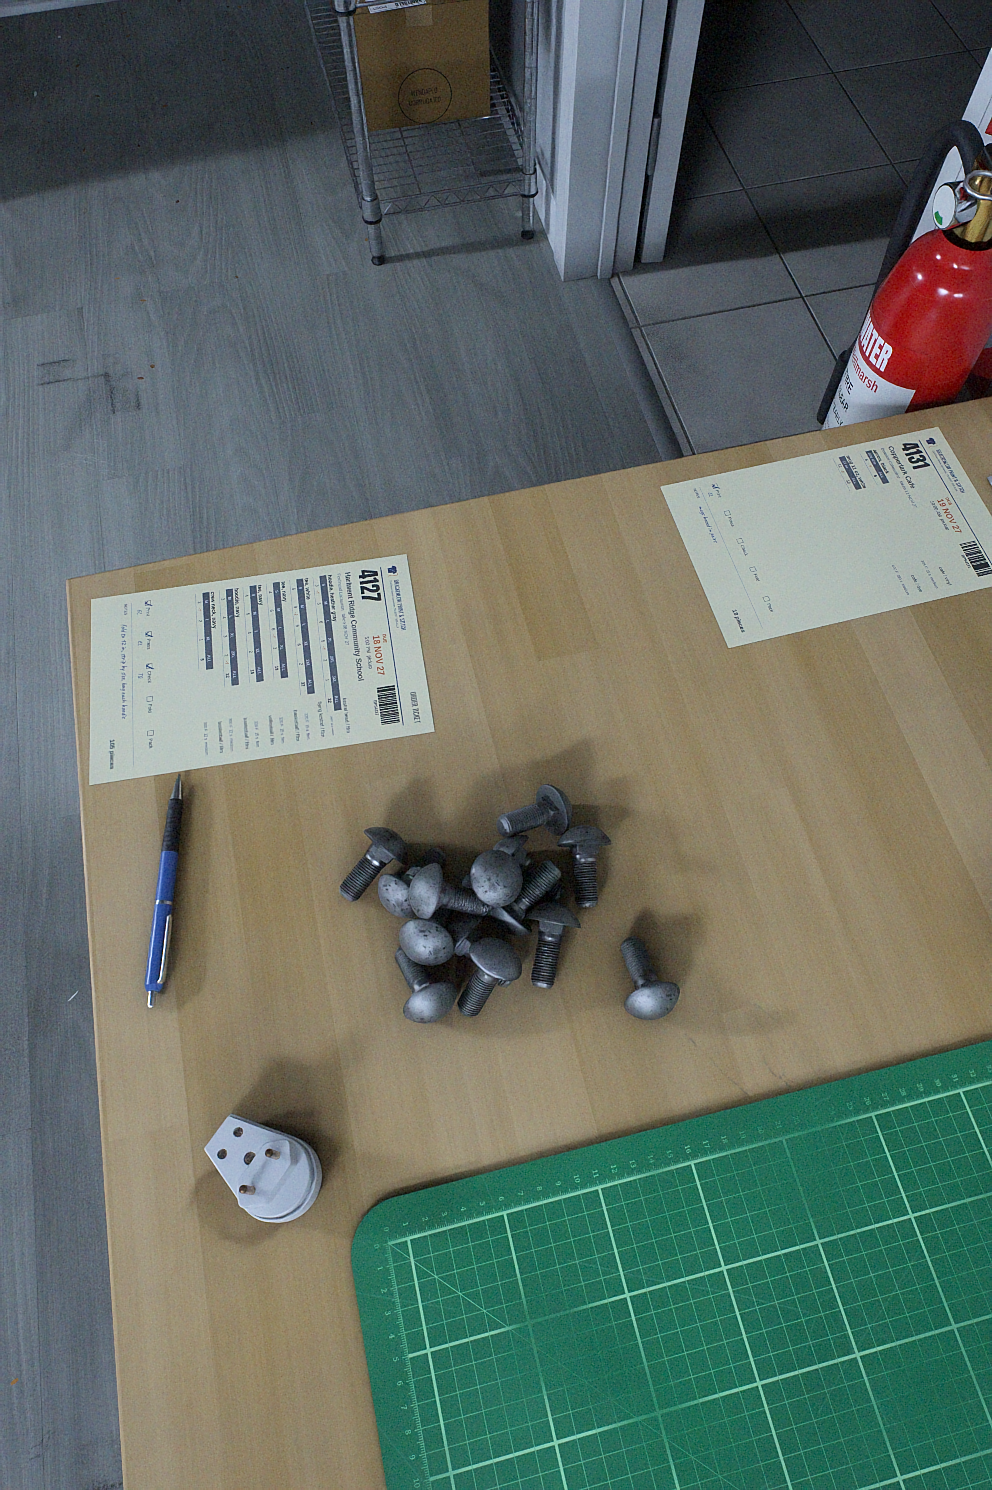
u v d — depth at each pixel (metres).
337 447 1.770
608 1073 0.534
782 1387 0.469
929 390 0.741
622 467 1.743
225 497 1.723
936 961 0.559
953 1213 0.501
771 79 2.224
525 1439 0.461
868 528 0.690
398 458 1.757
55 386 1.840
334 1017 0.549
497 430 1.783
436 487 1.728
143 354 1.874
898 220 0.728
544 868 0.553
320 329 1.898
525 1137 0.521
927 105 2.178
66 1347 1.172
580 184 1.769
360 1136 0.522
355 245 2.000
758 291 1.931
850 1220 0.500
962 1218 0.499
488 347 1.873
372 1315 0.484
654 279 1.948
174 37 2.316
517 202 2.052
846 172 2.085
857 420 0.791
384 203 1.851
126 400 1.823
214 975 0.560
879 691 0.634
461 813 0.601
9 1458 1.125
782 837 0.592
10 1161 1.261
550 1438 0.461
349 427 1.790
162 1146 0.521
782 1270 0.490
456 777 0.611
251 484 1.735
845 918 0.570
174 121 2.180
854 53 2.263
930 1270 0.490
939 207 0.651
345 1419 0.468
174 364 1.862
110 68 2.266
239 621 0.662
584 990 0.554
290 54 2.283
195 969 0.561
